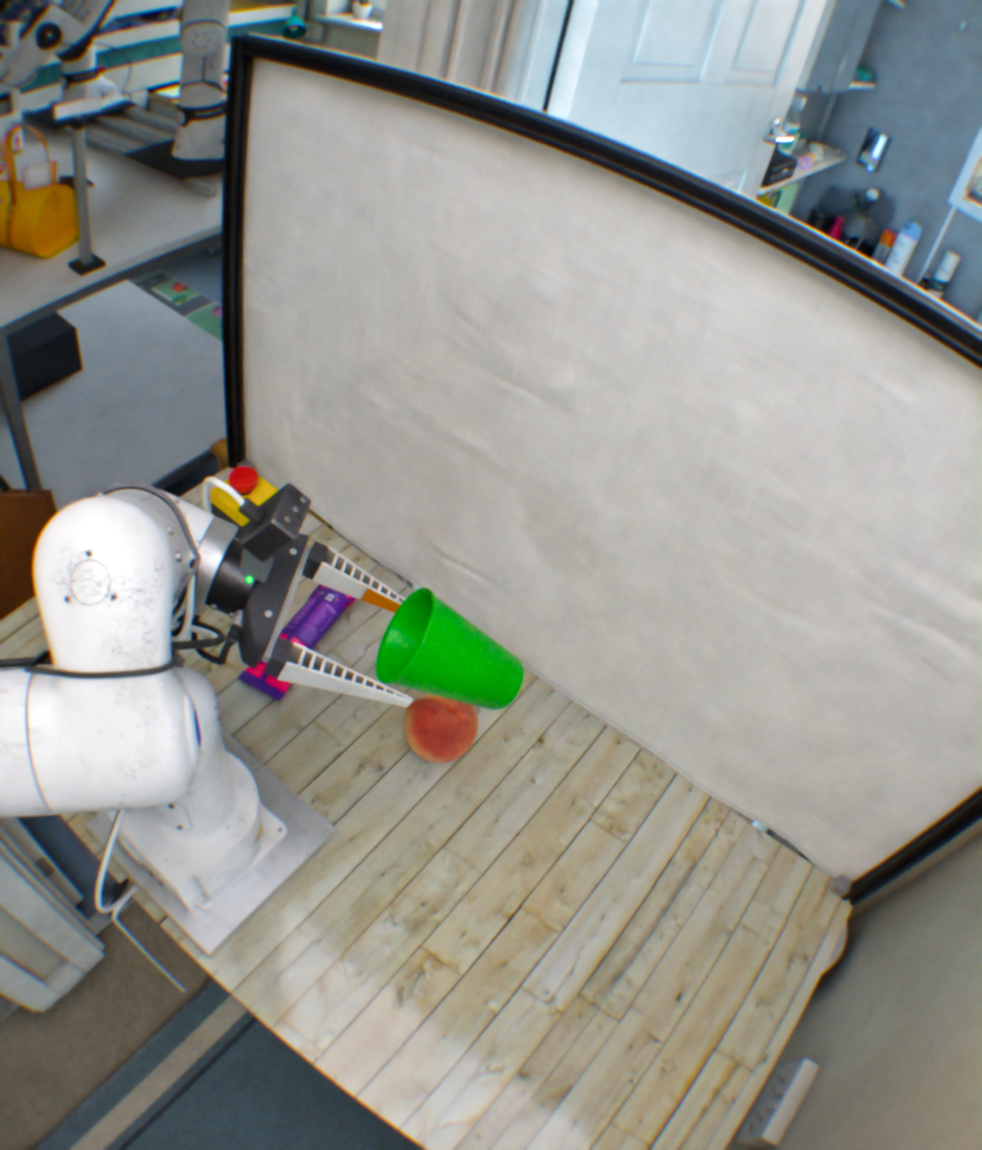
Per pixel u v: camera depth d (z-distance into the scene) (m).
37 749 0.329
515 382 0.745
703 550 0.721
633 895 0.805
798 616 0.694
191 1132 1.082
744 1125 1.006
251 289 0.896
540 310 0.680
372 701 0.907
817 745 0.766
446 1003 0.691
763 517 0.663
